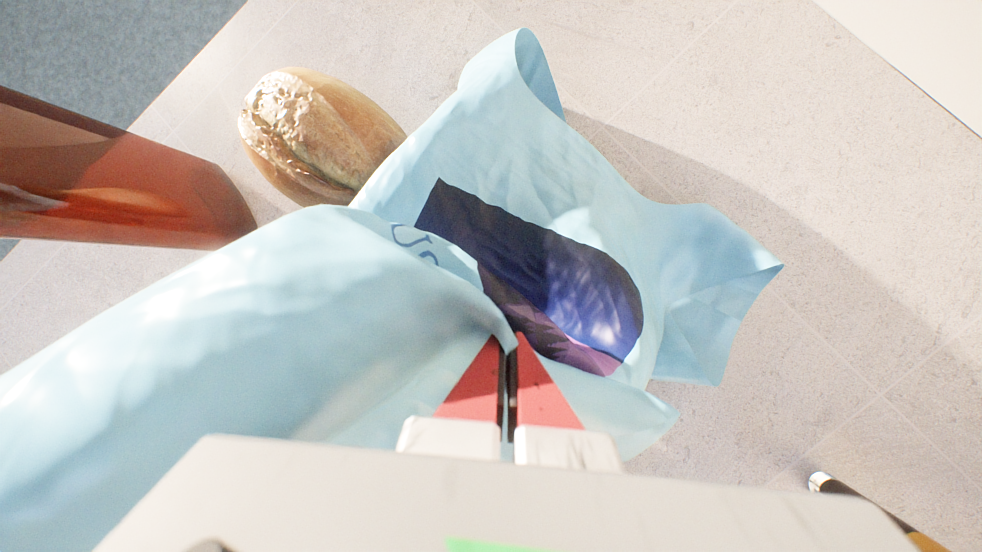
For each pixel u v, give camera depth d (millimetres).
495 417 71
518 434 65
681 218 226
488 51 218
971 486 215
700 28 244
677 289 237
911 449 220
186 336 67
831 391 226
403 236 142
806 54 235
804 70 235
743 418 232
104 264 300
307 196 208
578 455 61
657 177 245
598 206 202
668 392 239
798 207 233
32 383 63
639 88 248
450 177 193
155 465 60
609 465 59
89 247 302
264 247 81
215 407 64
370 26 276
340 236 85
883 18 215
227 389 66
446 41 268
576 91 254
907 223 224
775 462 229
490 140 196
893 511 220
